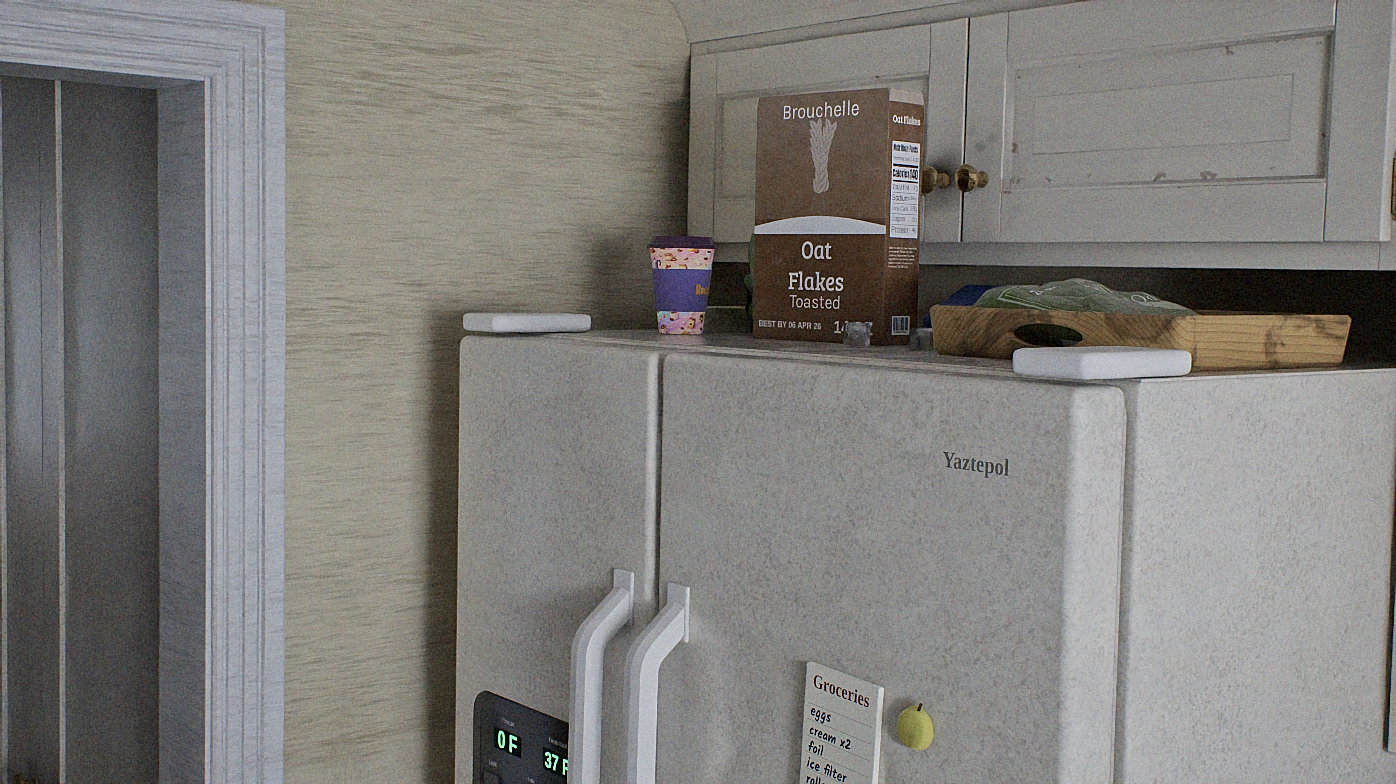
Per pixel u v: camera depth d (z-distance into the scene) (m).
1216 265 1.663
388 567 2.057
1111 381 1.297
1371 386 1.493
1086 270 2.166
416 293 2.055
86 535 2.289
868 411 1.400
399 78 2.019
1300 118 1.570
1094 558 1.252
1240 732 1.396
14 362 2.513
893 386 1.377
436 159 2.060
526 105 2.139
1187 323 1.371
